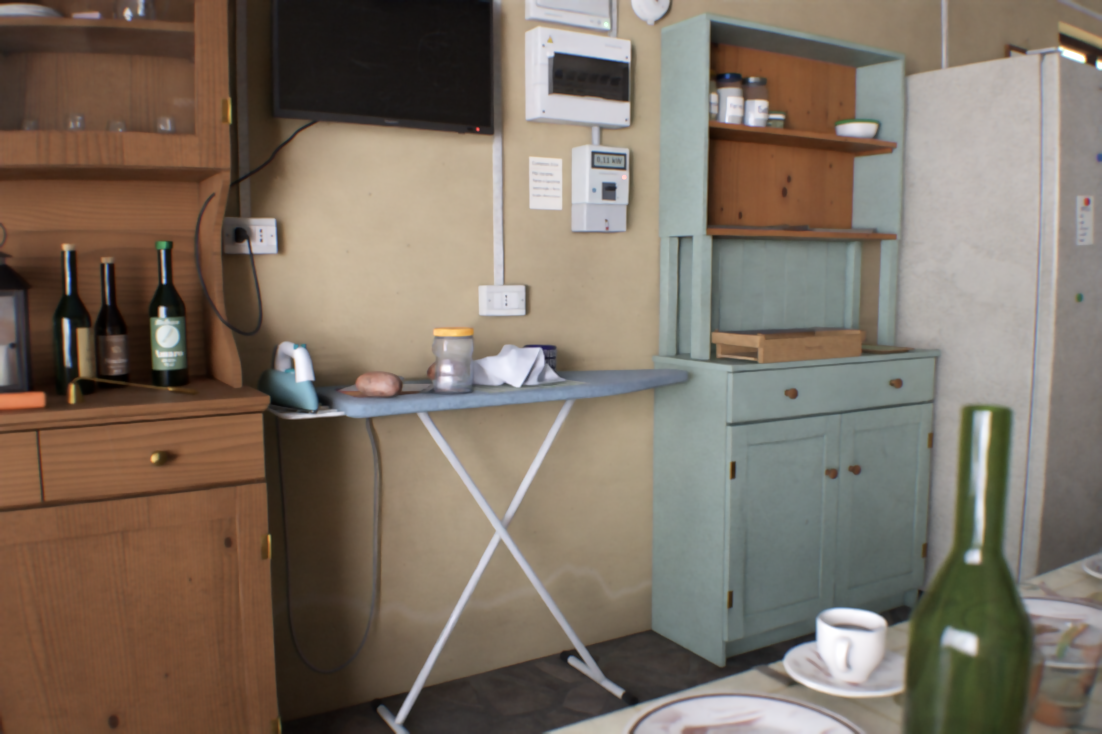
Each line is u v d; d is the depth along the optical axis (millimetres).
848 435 2781
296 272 2208
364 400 1975
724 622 2610
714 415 2580
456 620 2310
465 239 2432
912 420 2934
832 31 3058
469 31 2252
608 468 2760
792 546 2715
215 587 1757
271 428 2216
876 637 809
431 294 2397
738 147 2877
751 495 2606
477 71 2275
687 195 2633
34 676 1592
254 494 1771
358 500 2353
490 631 2602
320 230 2228
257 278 1994
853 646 806
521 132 2486
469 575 2547
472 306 2464
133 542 1669
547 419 2627
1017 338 2787
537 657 2697
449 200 2396
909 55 3273
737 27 2606
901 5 3228
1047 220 2671
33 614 1584
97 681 1655
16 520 1550
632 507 2824
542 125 2517
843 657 792
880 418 2851
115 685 1673
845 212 3160
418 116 2207
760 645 2764
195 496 1713
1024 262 2748
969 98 2861
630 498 2816
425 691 2489
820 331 2870
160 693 1720
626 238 2706
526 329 2560
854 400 2779
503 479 2571
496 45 2406
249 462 1759
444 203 2389
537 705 2405
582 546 2740
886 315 3056
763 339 2535
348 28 2095
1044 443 2733
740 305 2947
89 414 1592
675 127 2659
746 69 2861
